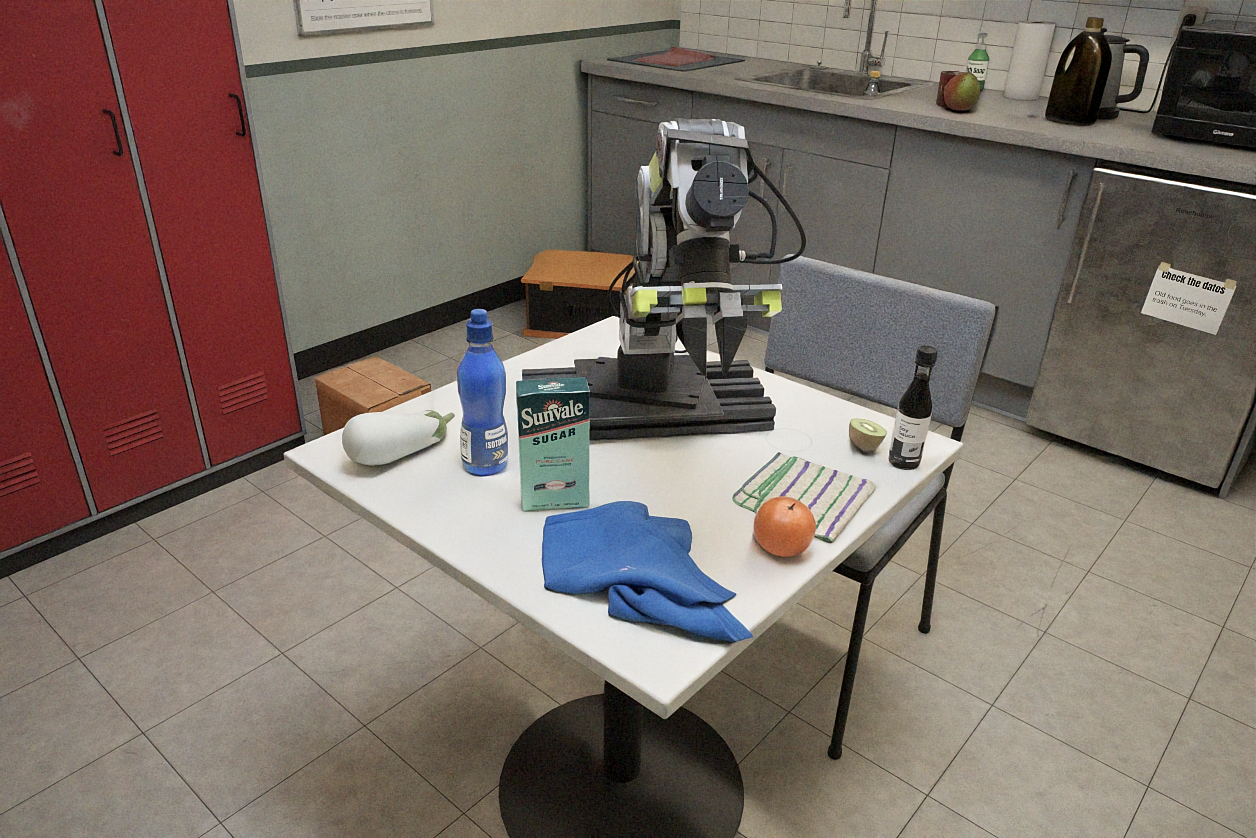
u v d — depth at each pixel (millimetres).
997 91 3174
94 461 2279
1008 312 2864
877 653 2067
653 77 3385
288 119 2828
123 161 2094
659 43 3960
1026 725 1893
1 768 1747
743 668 2018
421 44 3087
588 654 1000
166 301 2279
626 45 3814
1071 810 1715
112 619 2112
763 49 3727
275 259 2459
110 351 2217
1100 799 1738
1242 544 2455
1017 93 3032
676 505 1248
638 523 1164
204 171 2239
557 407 1157
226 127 2242
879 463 1353
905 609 2199
